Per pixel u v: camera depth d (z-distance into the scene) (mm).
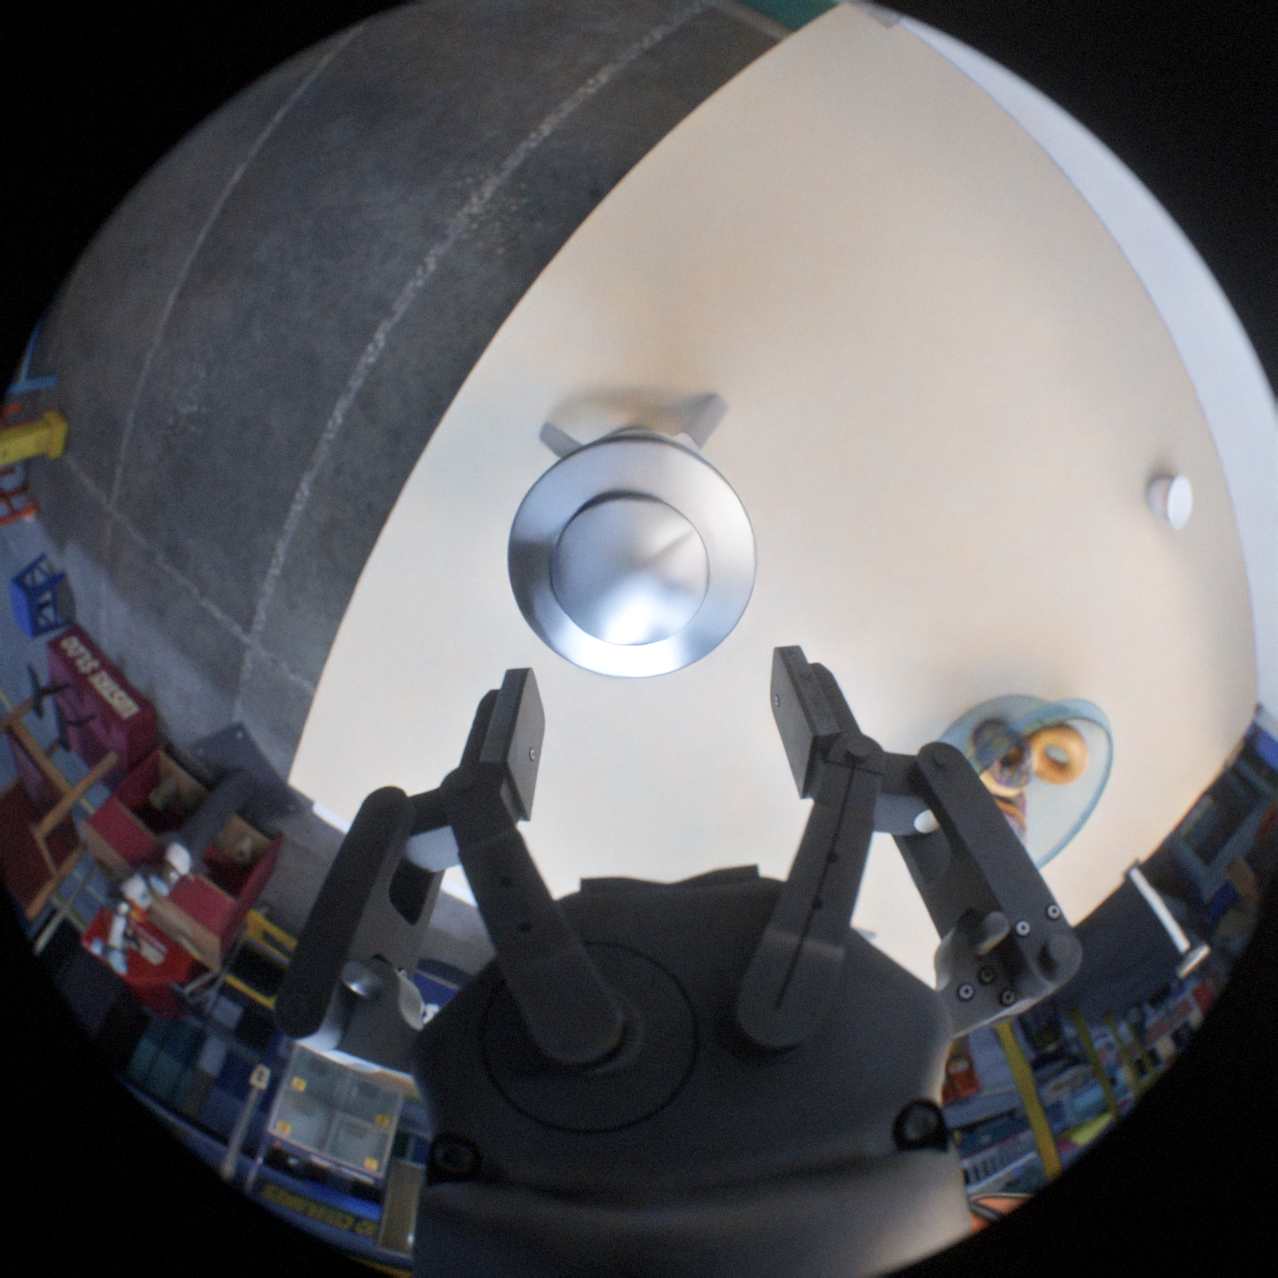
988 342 372
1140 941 3060
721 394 415
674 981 64
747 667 527
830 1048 51
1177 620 489
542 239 1041
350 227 975
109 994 1391
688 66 766
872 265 352
